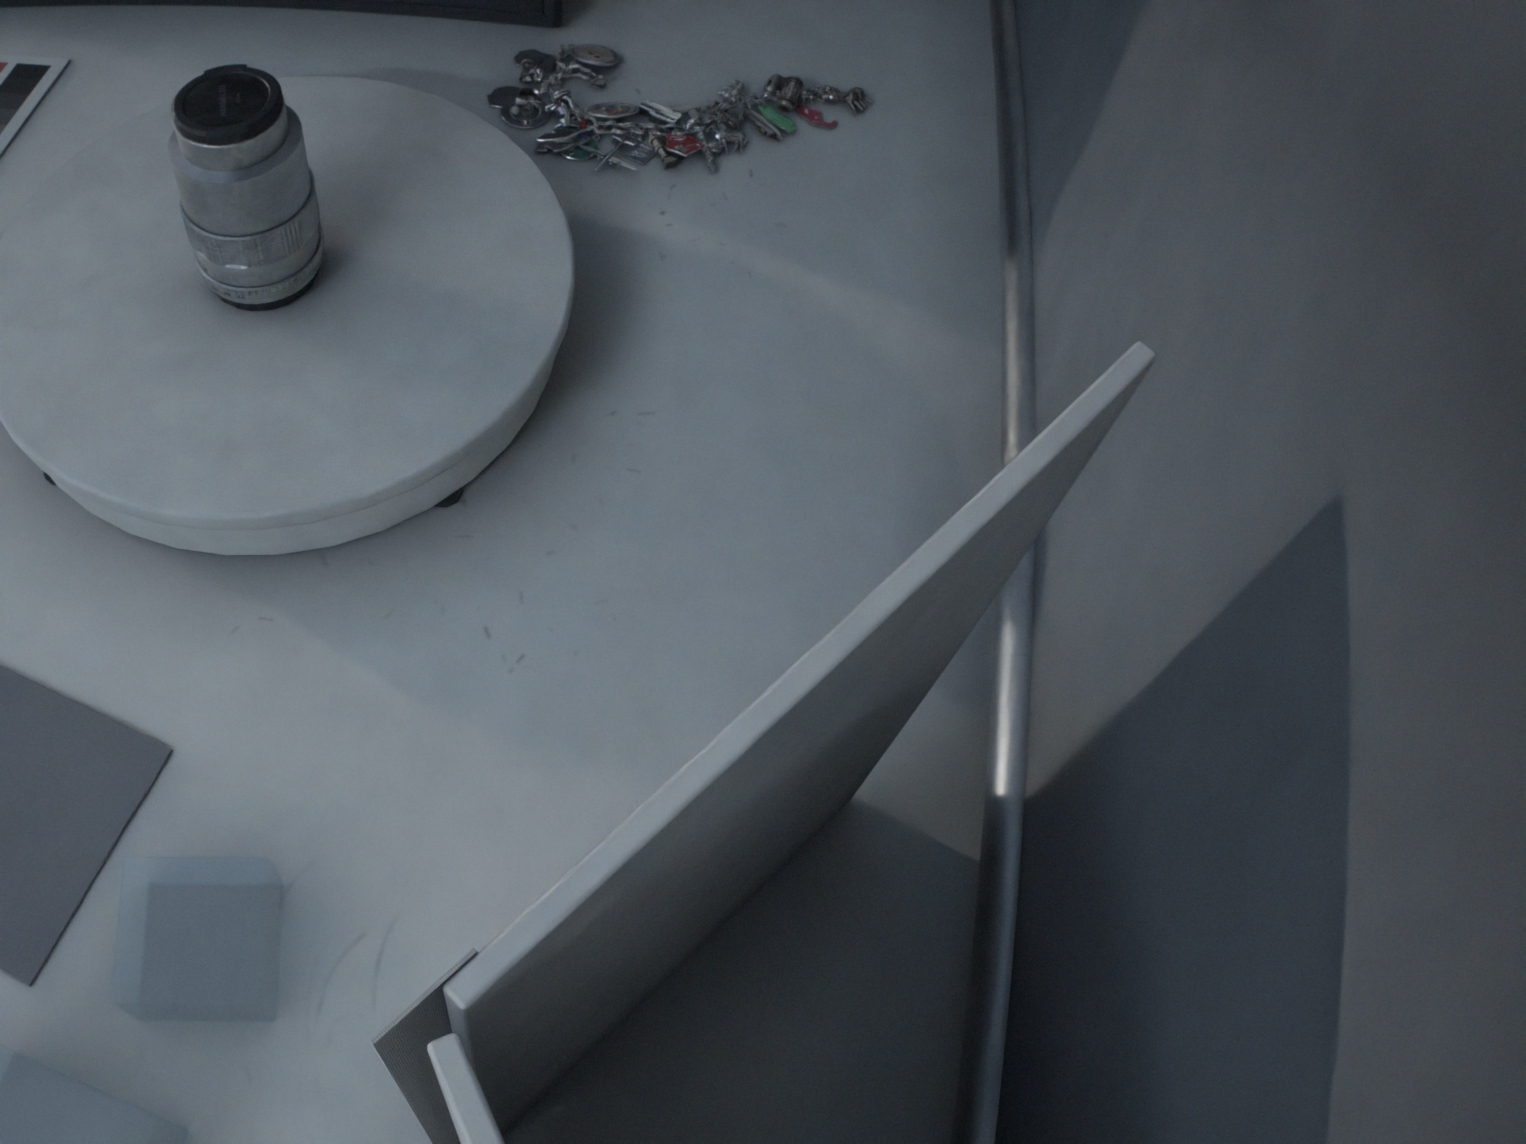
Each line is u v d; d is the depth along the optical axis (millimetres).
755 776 214
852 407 494
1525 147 147
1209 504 272
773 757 213
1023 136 478
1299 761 216
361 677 459
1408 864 175
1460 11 163
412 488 449
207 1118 407
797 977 416
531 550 475
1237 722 245
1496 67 153
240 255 437
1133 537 319
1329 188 217
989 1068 350
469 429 448
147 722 457
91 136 568
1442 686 171
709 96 562
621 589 468
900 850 430
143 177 501
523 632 463
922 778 439
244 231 426
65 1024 419
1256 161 254
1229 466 263
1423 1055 161
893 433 489
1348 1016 185
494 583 471
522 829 437
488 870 433
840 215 532
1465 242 167
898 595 194
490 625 465
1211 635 263
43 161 564
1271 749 228
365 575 474
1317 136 222
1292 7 230
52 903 432
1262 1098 207
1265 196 249
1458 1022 154
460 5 578
